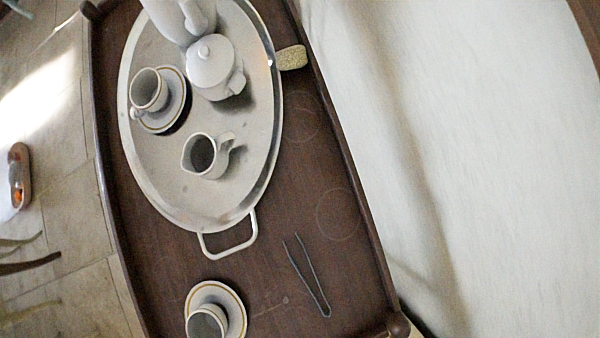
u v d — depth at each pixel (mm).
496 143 212
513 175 198
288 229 393
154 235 390
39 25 1251
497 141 209
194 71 334
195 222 383
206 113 406
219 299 372
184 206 391
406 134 415
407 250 589
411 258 575
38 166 1142
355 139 762
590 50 85
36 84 1200
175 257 387
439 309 471
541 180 164
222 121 405
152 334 355
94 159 1151
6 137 1163
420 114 348
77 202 1123
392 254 740
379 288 383
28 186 1085
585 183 120
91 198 1126
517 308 222
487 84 200
